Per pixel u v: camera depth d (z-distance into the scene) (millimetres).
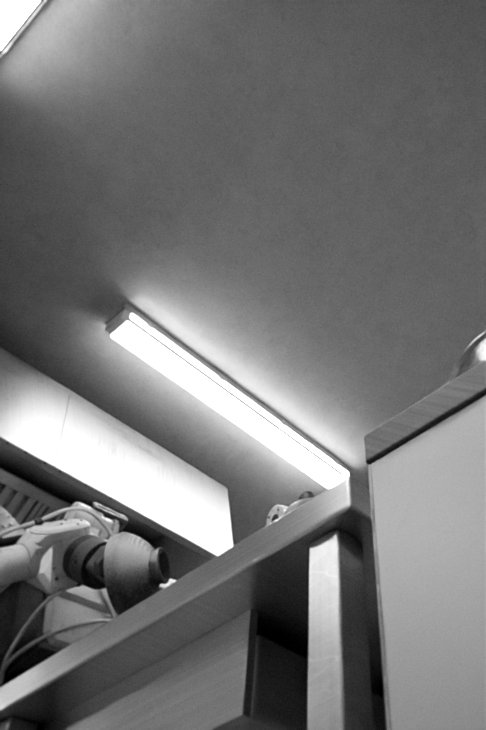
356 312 2712
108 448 2690
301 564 749
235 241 2485
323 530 712
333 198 2395
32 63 2080
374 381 2952
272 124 2221
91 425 2706
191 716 765
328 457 3191
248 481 3329
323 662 620
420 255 2560
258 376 2902
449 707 502
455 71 2146
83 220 2407
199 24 2029
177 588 810
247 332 2750
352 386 2964
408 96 2186
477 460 615
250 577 760
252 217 2427
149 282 2579
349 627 639
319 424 3103
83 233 2438
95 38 2042
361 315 2723
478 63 2134
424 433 682
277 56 2093
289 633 840
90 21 2014
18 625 1401
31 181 2310
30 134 2211
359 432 3149
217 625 819
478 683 497
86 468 2509
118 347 2768
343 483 715
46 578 1445
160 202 2376
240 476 3303
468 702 494
